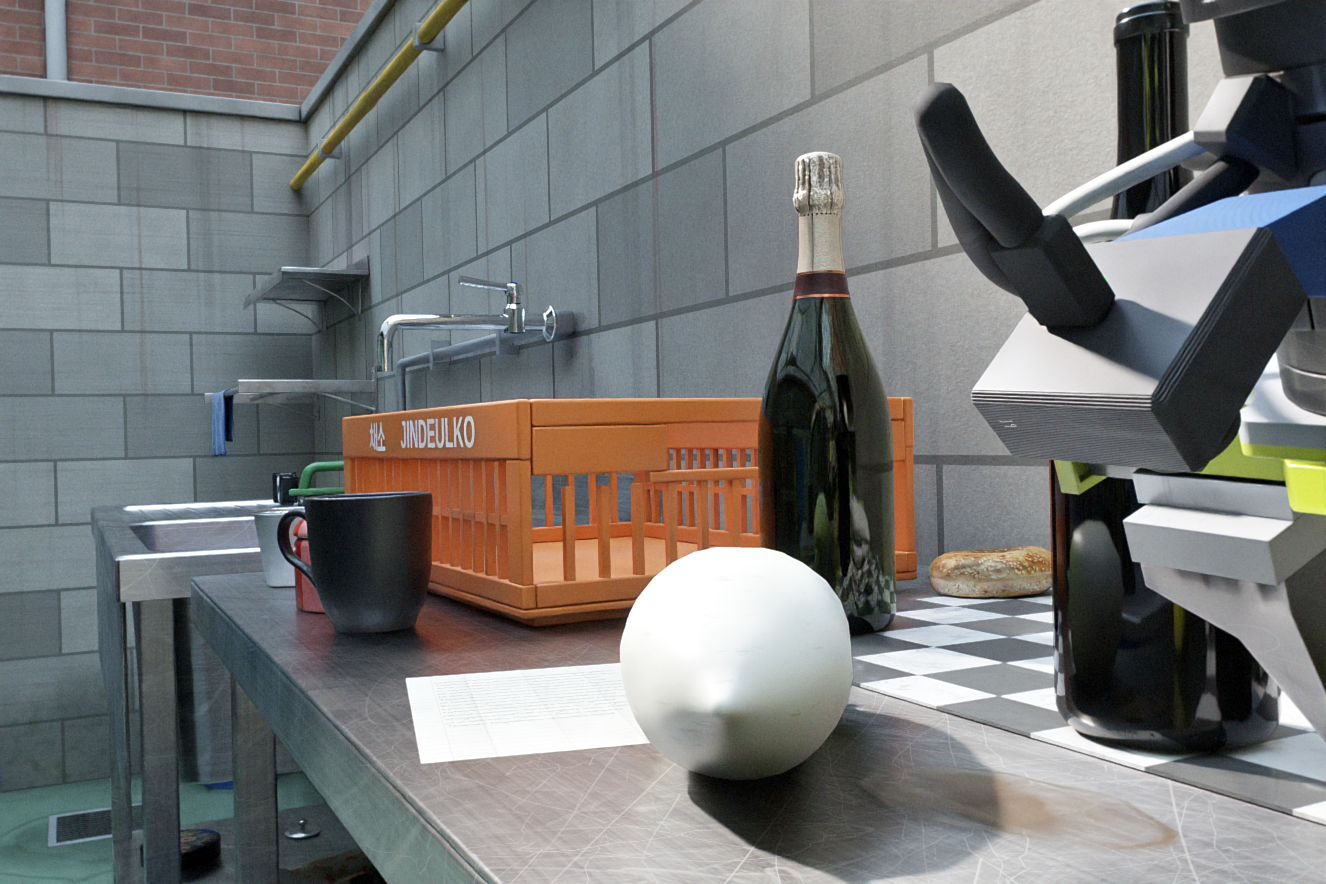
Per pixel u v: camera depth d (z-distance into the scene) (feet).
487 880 1.171
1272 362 0.861
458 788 1.456
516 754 1.603
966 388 3.632
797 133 4.423
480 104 7.700
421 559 2.685
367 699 1.974
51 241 11.894
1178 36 1.566
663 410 2.798
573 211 6.360
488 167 7.590
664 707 1.296
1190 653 1.474
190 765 4.587
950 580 2.957
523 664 2.250
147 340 12.294
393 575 2.629
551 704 1.900
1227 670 1.473
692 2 5.122
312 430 13.051
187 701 4.569
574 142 6.323
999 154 3.480
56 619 11.907
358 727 1.781
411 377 9.387
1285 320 0.565
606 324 6.013
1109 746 1.549
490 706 1.896
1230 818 1.278
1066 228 0.566
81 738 12.007
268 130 12.847
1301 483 0.751
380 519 2.609
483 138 7.663
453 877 1.275
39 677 11.837
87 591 12.035
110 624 5.560
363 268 10.679
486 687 2.043
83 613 12.018
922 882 1.118
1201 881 1.104
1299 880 1.101
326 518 2.612
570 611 2.680
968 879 1.123
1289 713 1.702
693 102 5.136
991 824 1.277
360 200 10.807
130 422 12.220
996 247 0.586
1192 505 0.920
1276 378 0.829
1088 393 0.555
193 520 6.470
